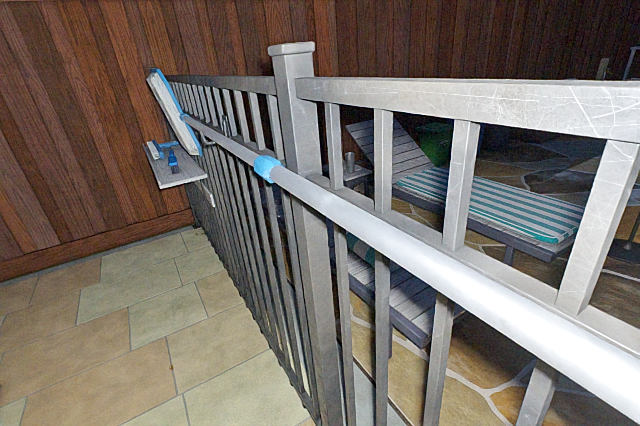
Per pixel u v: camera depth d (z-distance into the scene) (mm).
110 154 2415
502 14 3967
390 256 326
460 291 258
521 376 1339
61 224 2414
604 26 5203
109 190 2480
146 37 2278
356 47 3131
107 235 2578
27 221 2291
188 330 1734
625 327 232
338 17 2917
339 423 945
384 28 3193
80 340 1740
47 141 2191
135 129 2440
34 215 2299
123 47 2221
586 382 191
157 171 1689
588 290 237
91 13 2089
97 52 2161
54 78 2097
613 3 5114
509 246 1742
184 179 1529
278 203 2403
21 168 2181
